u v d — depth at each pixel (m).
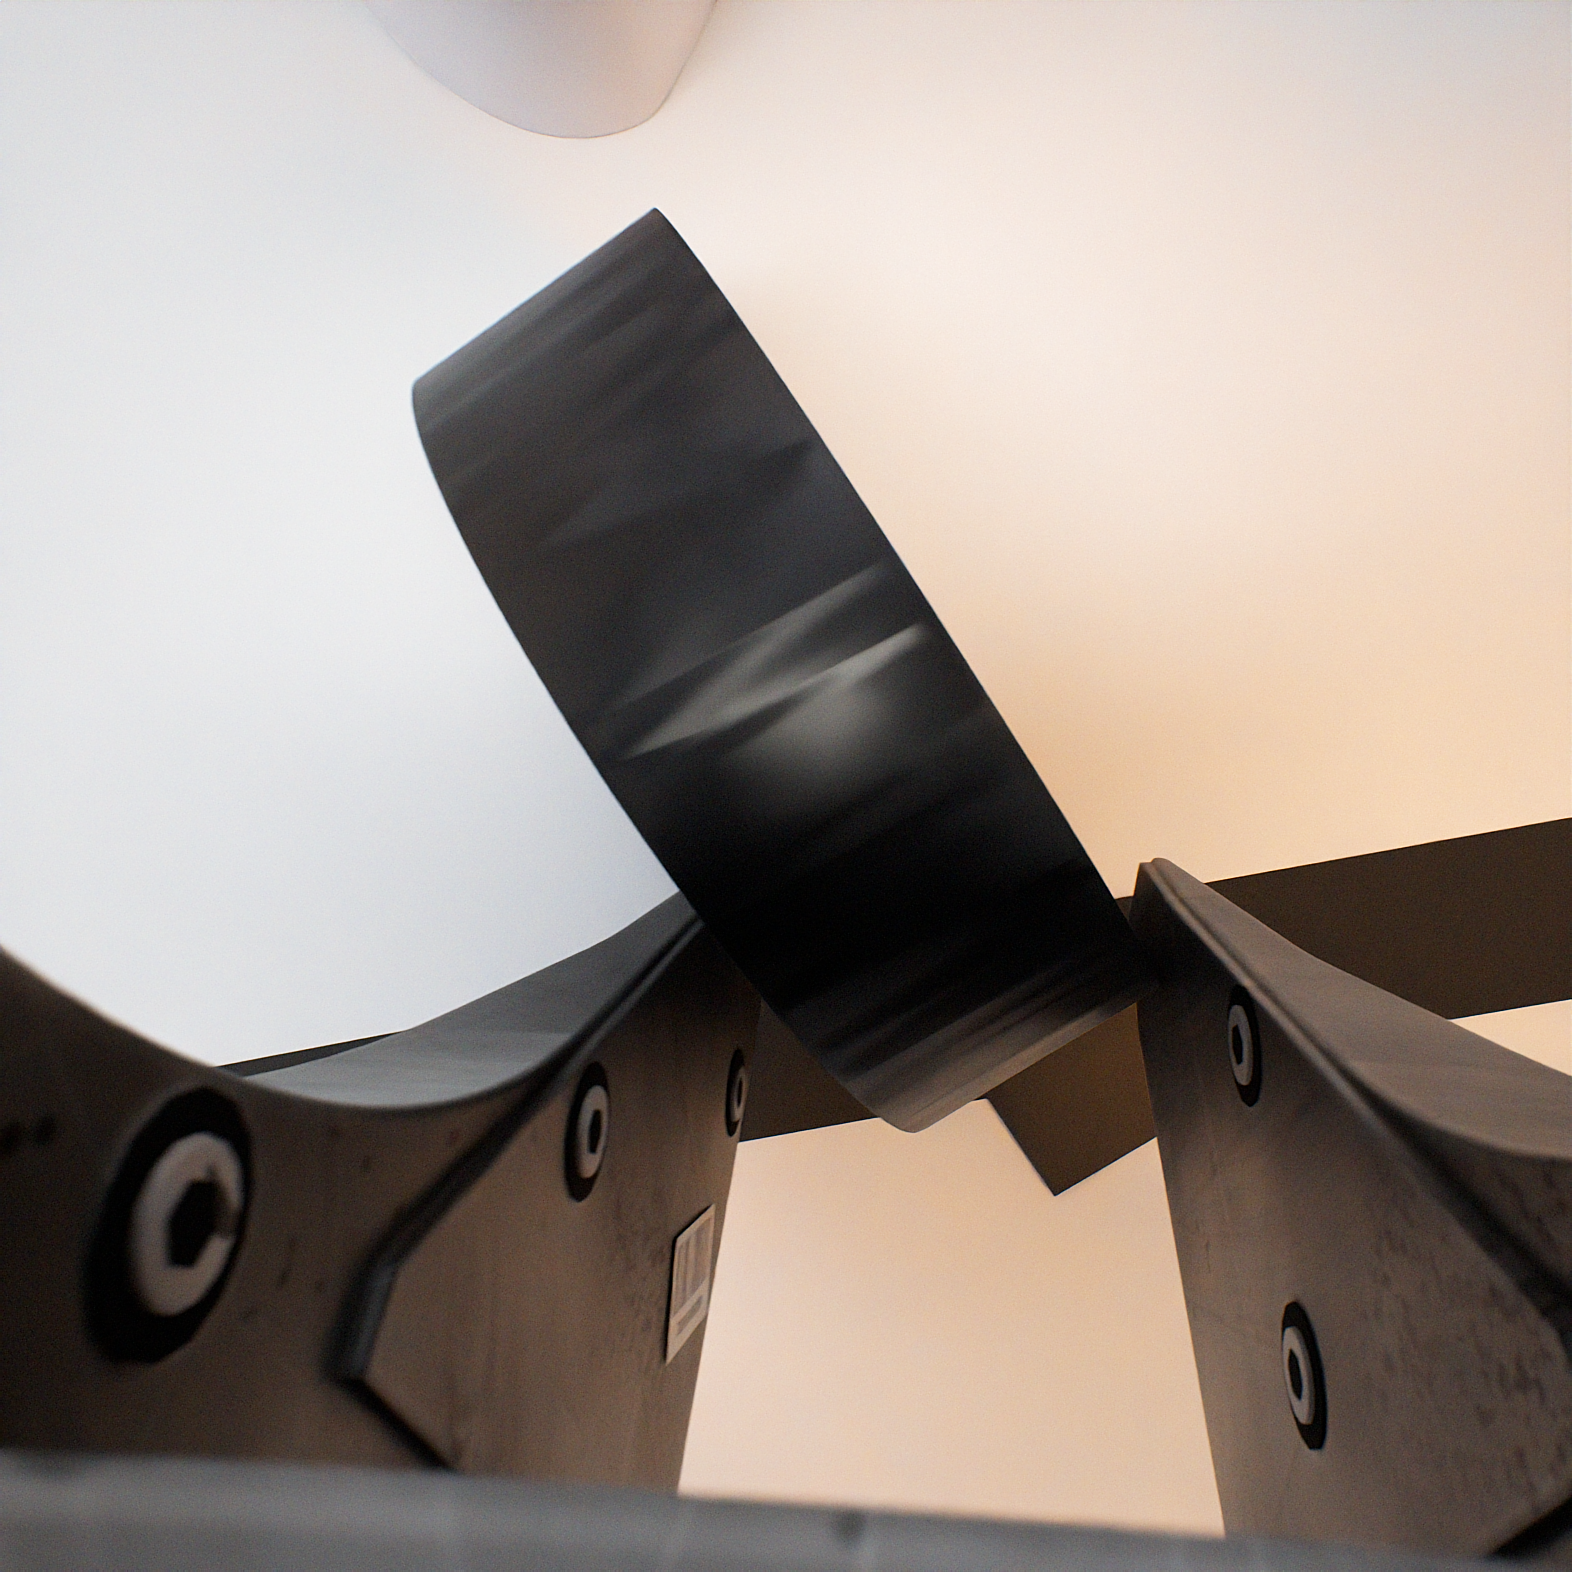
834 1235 0.192
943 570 0.173
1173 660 0.175
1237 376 0.168
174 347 0.167
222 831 0.180
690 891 0.094
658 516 0.093
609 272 0.106
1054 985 0.106
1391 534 0.172
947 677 0.091
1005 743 0.093
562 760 0.178
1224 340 0.167
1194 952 0.111
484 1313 0.068
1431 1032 0.084
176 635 0.174
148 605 0.173
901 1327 0.195
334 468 0.170
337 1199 0.054
